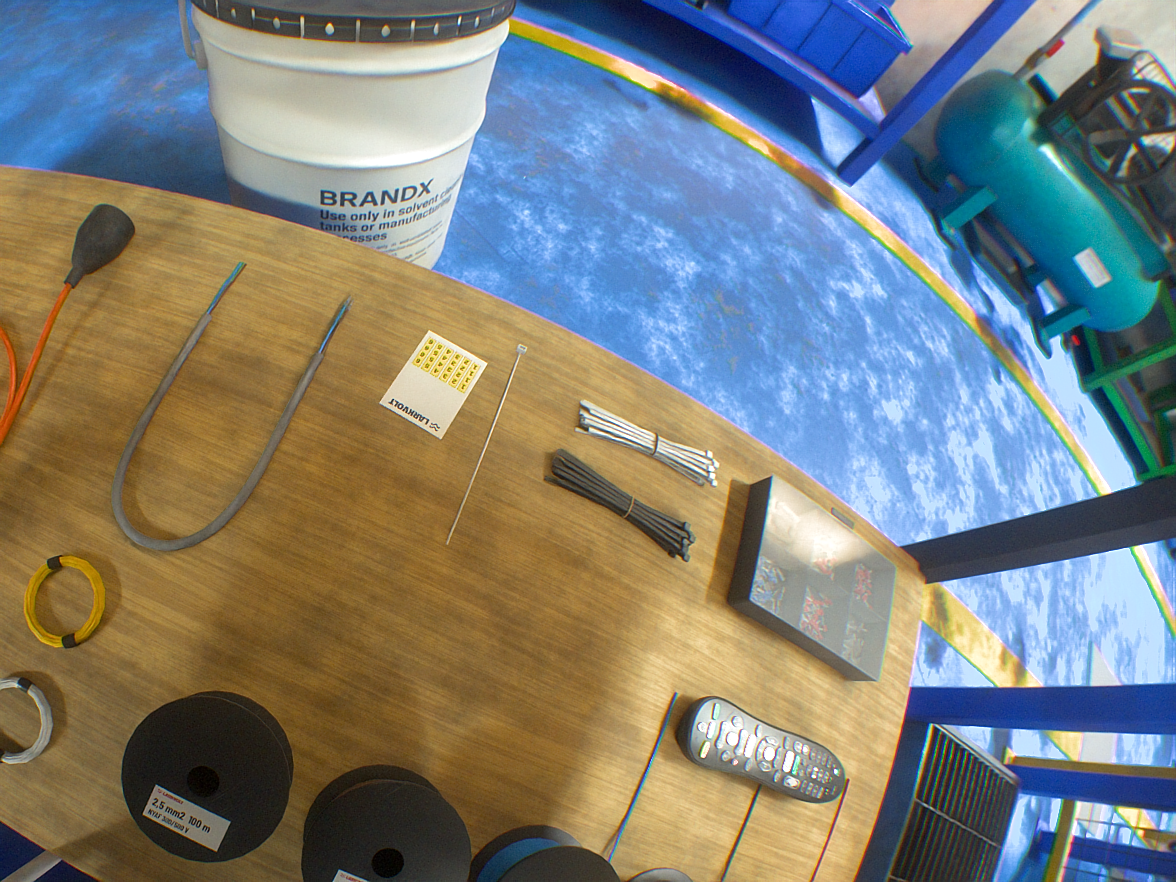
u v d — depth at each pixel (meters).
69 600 0.406
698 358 0.669
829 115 0.807
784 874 0.356
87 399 0.432
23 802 0.382
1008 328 0.706
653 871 0.361
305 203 0.509
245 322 0.440
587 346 0.434
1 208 0.474
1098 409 0.676
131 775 0.332
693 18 0.644
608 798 0.375
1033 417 0.663
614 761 0.380
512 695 0.390
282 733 0.386
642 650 0.393
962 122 0.507
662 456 0.410
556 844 0.359
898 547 0.400
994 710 0.382
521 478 0.415
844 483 0.638
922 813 0.496
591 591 0.401
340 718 0.390
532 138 0.741
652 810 0.372
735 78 0.808
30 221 0.469
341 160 0.439
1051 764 0.444
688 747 0.359
